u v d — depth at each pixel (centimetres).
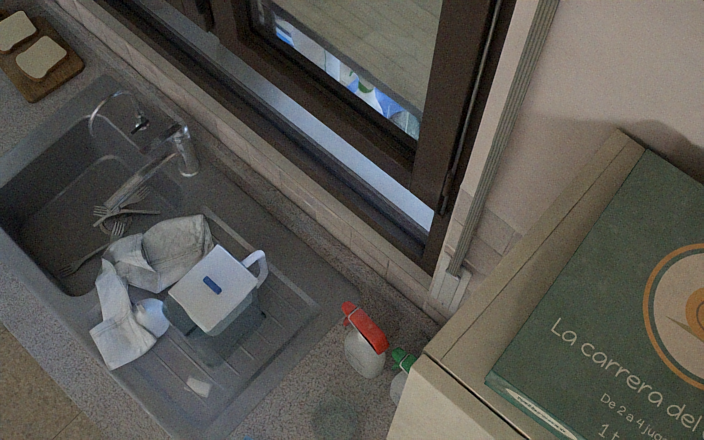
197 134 180.8
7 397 246.5
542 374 62.7
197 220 174.0
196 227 174.0
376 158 128.4
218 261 145.1
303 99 132.3
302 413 157.9
